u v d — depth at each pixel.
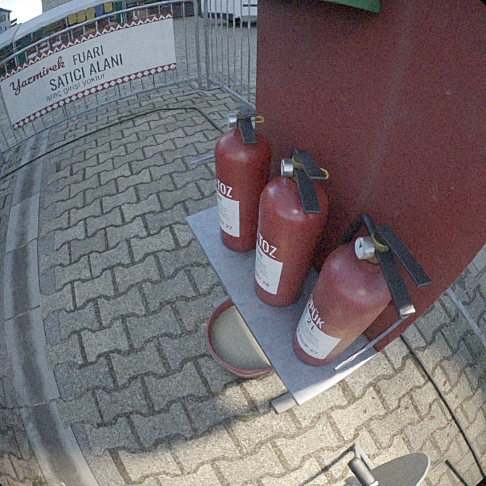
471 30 0.132
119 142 2.036
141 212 1.540
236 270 0.689
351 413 0.878
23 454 0.633
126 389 0.948
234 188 0.564
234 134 0.519
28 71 1.568
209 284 1.261
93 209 1.567
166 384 0.975
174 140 2.005
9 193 1.744
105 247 1.392
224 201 0.608
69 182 1.750
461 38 0.153
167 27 1.975
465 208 0.265
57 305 1.165
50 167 1.912
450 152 0.258
